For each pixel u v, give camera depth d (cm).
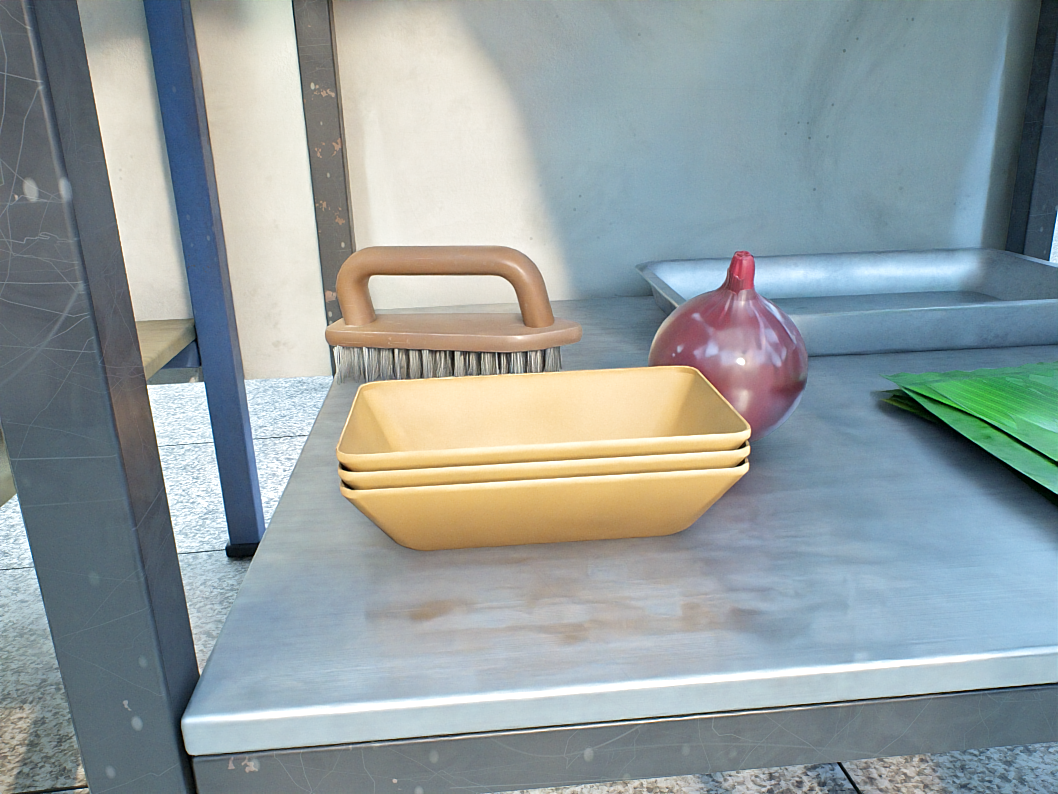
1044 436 38.8
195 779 25.2
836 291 74.9
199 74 68.4
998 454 37.4
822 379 52.4
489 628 28.1
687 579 30.6
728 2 72.2
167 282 75.5
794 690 25.7
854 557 31.7
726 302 39.3
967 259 75.4
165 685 24.0
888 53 74.7
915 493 36.7
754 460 40.7
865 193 78.4
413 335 52.2
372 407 37.4
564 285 78.7
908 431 43.7
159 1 64.5
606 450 30.4
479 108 73.2
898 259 75.3
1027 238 76.3
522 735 25.6
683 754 26.4
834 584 30.0
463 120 73.4
